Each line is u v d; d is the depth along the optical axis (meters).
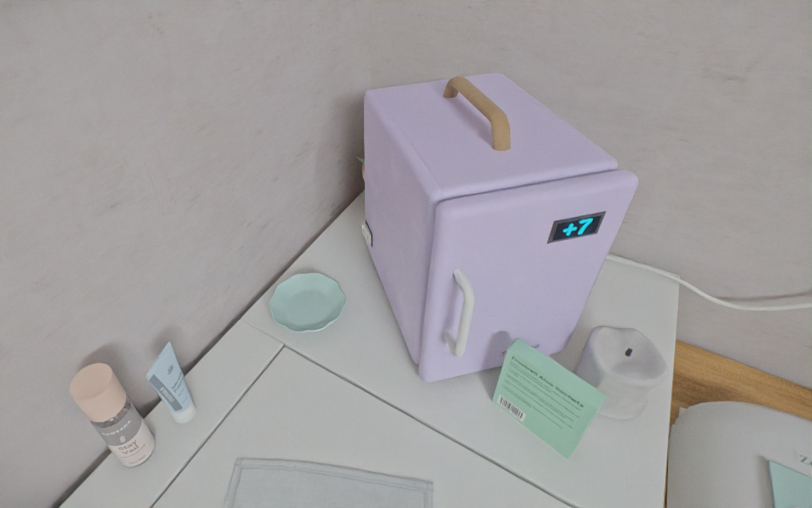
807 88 0.474
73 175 0.374
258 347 0.571
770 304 0.609
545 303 0.464
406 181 0.439
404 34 0.685
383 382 0.527
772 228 0.560
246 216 0.587
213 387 0.531
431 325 0.448
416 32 0.673
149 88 0.410
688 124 0.549
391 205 0.508
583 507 0.420
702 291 0.650
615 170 0.397
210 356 0.564
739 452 0.487
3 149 0.324
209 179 0.509
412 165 0.419
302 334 0.584
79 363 0.435
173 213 0.479
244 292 0.635
